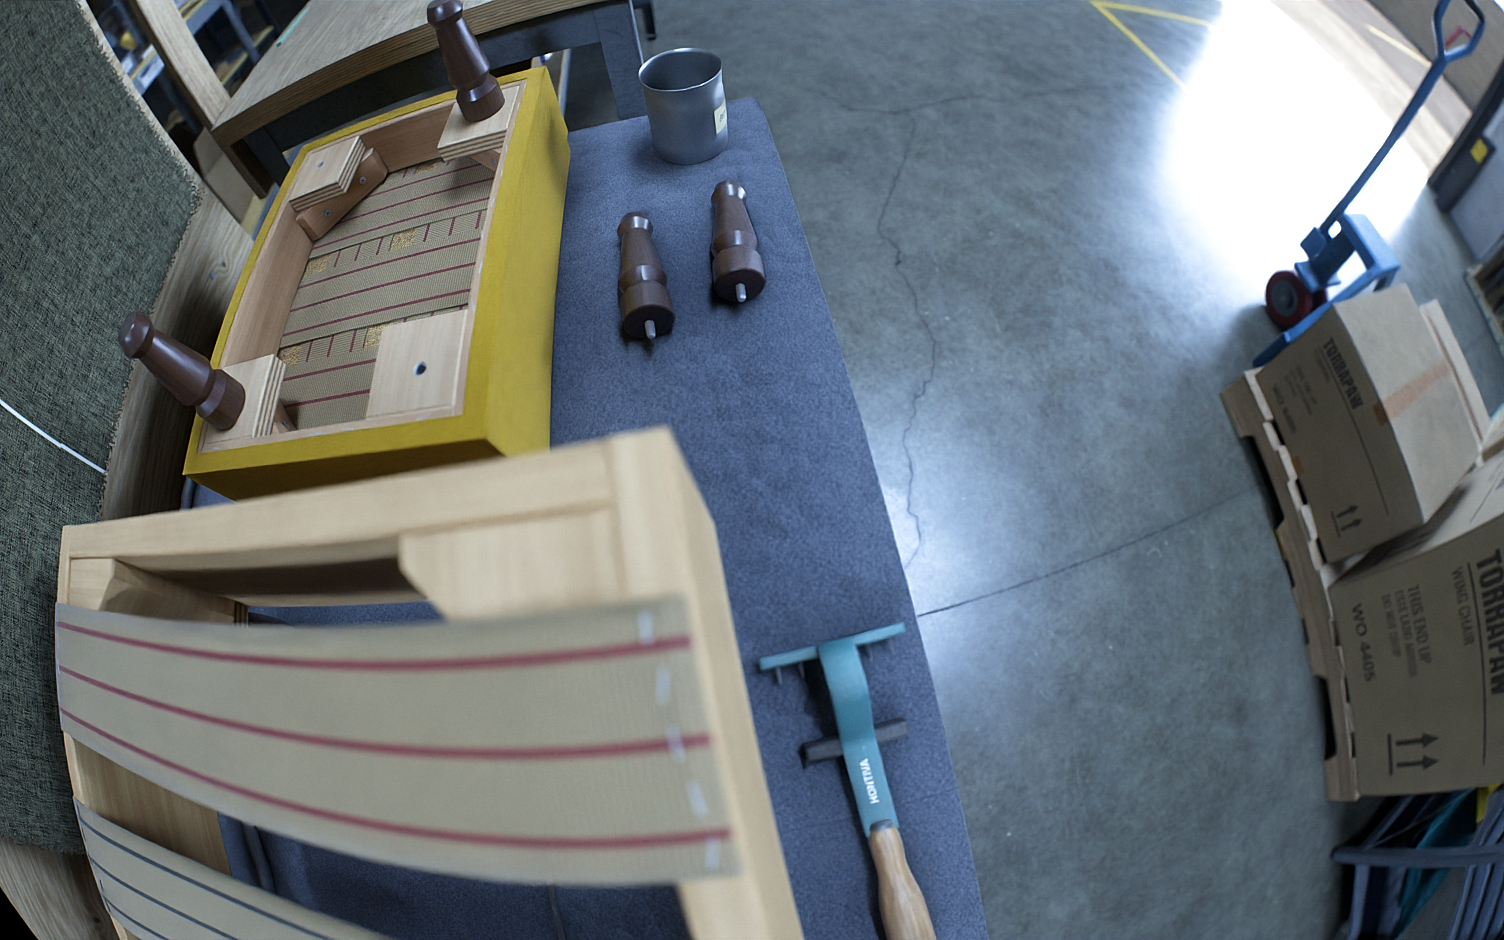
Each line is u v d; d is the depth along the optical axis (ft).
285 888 0.758
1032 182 5.174
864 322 4.418
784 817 1.023
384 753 0.444
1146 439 3.870
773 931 0.405
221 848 0.567
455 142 1.498
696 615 0.531
